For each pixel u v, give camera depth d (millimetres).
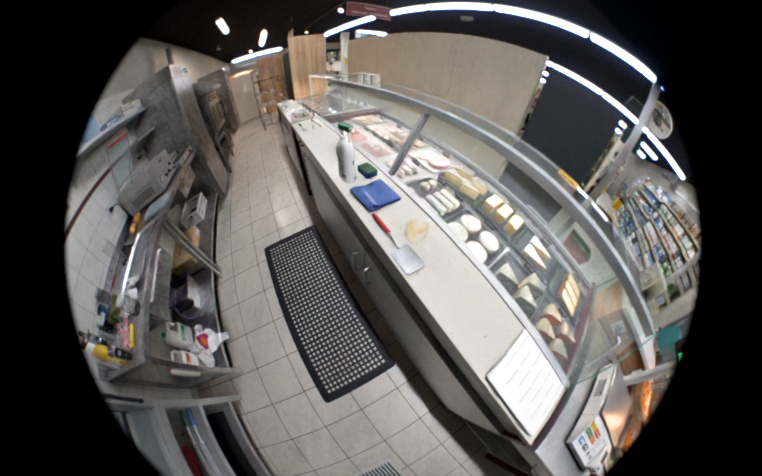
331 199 980
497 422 395
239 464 376
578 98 807
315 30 3714
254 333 1139
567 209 347
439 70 2071
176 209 1398
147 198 654
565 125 1129
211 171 1594
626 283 200
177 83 610
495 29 1799
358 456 703
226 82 2451
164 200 705
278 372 1005
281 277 1437
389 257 599
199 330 865
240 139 3249
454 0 1142
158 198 739
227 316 1168
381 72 3078
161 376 441
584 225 310
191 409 380
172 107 722
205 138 1464
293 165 2441
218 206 1902
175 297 881
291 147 1868
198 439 277
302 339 1178
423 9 1833
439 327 486
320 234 1737
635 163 2369
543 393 312
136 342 229
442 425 858
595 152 945
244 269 1444
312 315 1286
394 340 1237
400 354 1178
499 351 428
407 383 1055
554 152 1423
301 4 1361
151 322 391
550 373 347
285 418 807
